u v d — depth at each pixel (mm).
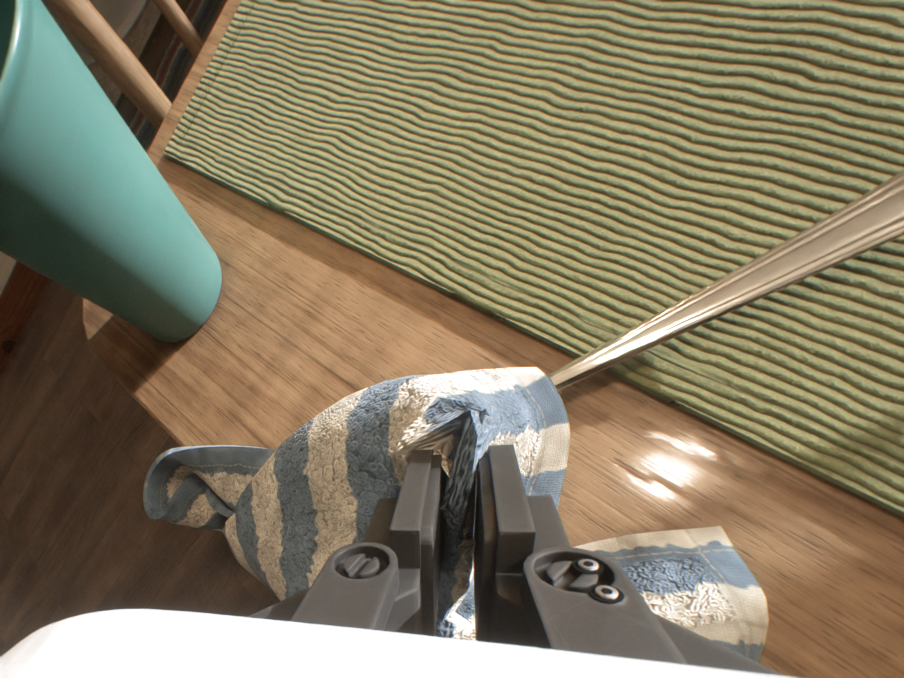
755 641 105
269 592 1047
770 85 121
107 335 250
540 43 150
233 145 211
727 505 122
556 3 148
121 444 1322
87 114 131
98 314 255
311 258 190
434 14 168
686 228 128
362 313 177
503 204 152
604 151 139
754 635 105
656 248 131
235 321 207
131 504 1285
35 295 1559
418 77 170
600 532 135
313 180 189
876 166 111
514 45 154
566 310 141
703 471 125
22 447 1560
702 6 130
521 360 149
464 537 92
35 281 1530
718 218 125
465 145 159
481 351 155
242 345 204
